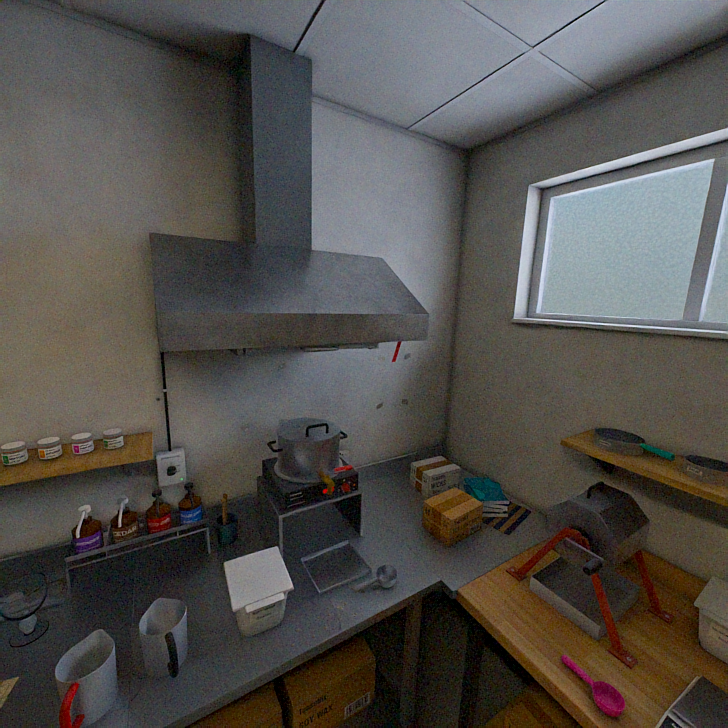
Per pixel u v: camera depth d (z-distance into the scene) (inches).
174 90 43.57
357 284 45.42
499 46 41.08
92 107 39.93
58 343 42.08
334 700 50.30
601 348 51.65
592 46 40.63
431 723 59.74
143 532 45.40
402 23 38.13
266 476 53.36
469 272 71.94
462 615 80.58
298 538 53.19
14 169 37.59
